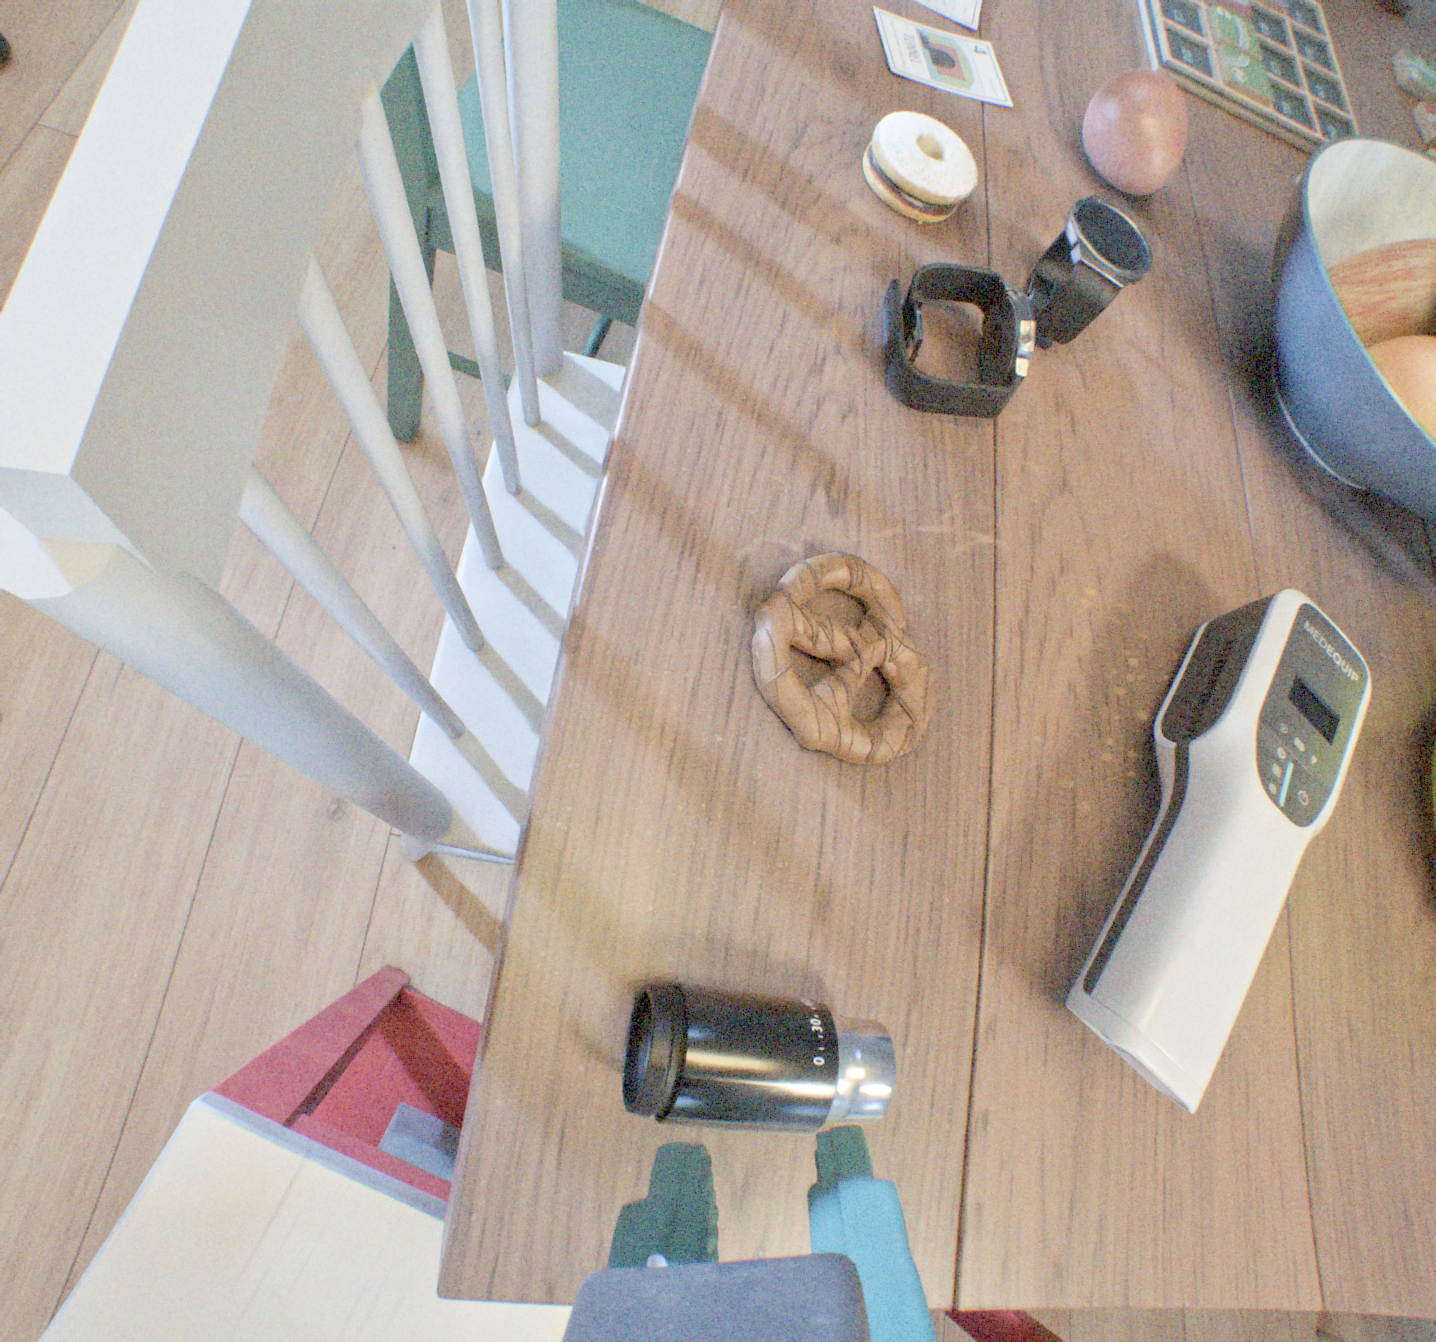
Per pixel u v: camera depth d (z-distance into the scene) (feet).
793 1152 0.788
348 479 3.342
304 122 0.624
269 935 2.733
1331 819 1.163
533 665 1.821
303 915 2.790
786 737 0.931
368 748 1.010
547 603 1.876
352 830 2.934
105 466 0.400
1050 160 1.484
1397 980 1.106
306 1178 0.812
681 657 0.923
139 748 2.783
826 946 0.868
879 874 0.912
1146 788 1.066
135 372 0.418
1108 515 1.204
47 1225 2.291
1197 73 1.756
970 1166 0.836
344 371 0.855
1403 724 1.289
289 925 2.765
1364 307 1.341
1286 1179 0.946
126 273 0.405
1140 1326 3.197
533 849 0.811
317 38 0.616
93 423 0.382
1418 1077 1.062
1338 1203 0.958
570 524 1.954
